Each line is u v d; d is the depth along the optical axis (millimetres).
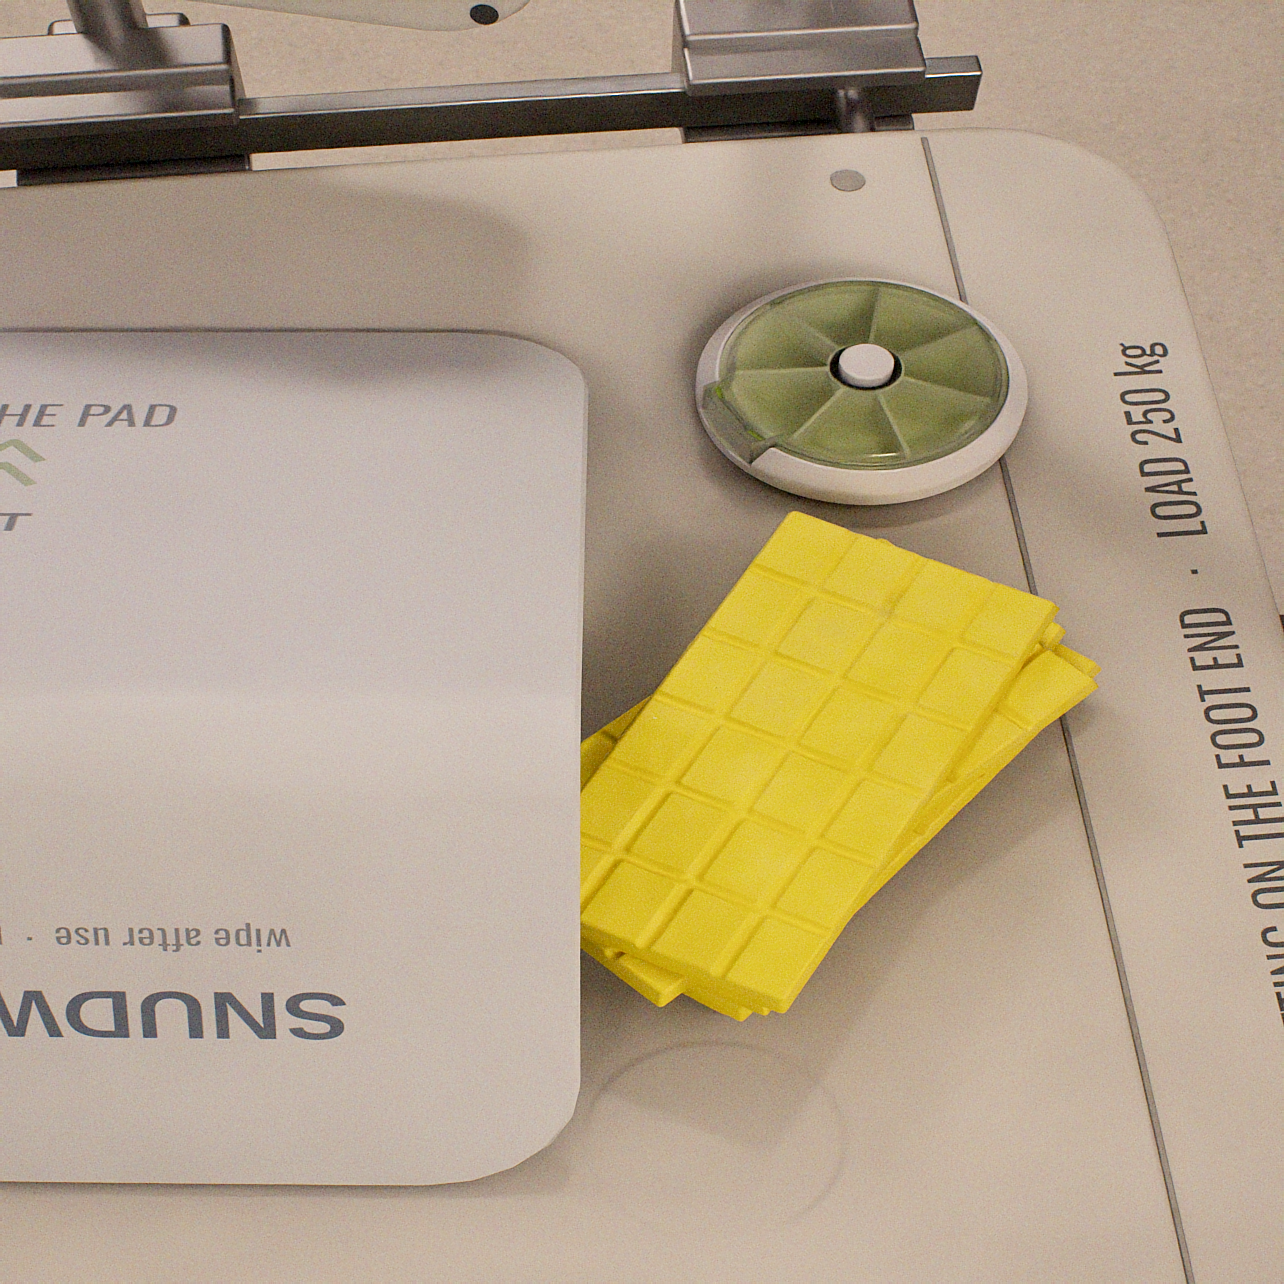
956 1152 668
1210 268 1740
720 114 866
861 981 690
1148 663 737
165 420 738
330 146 865
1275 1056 680
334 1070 646
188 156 864
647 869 662
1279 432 1676
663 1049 681
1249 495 1653
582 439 729
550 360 771
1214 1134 670
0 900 627
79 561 672
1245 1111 673
